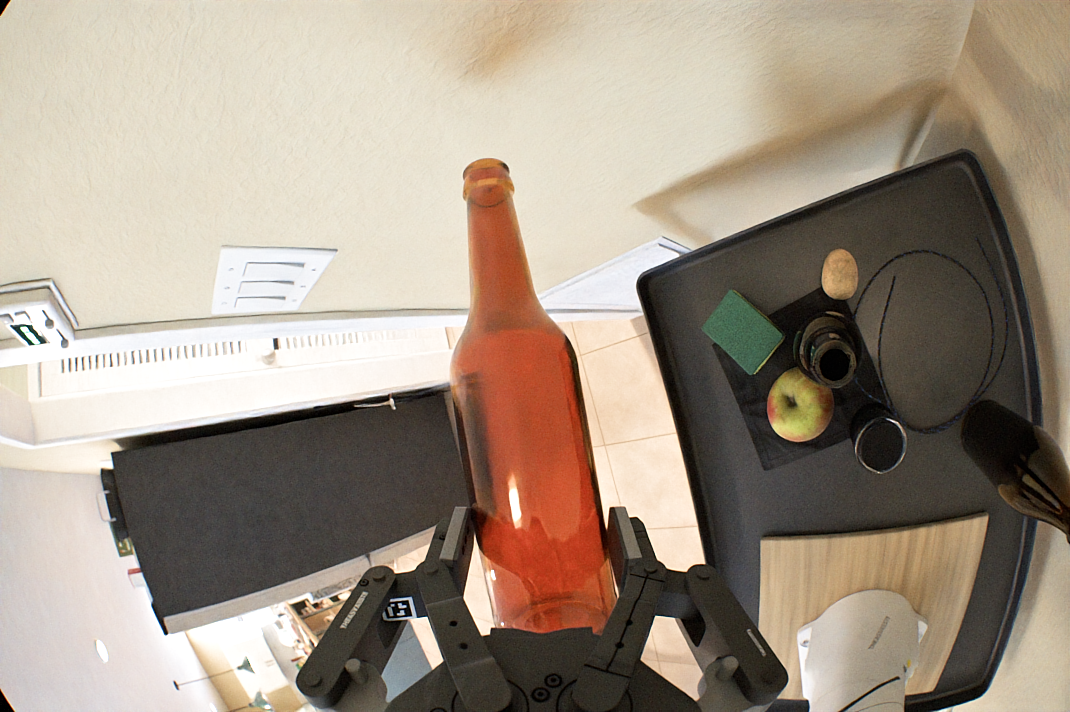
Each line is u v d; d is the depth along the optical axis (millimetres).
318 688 66
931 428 277
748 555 419
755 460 414
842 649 256
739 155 383
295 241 322
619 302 1078
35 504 665
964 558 223
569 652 90
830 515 354
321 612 3239
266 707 1821
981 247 220
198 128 146
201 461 1105
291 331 517
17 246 84
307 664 73
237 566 1078
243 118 161
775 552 387
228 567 1047
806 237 357
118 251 189
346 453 1619
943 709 163
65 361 639
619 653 84
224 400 1088
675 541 1370
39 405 472
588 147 323
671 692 74
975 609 198
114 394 748
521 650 91
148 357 952
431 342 2011
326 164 239
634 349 1431
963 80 172
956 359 256
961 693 160
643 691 75
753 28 186
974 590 208
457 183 328
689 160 380
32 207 79
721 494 443
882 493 314
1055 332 152
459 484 2038
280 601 1156
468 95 222
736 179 449
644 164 374
